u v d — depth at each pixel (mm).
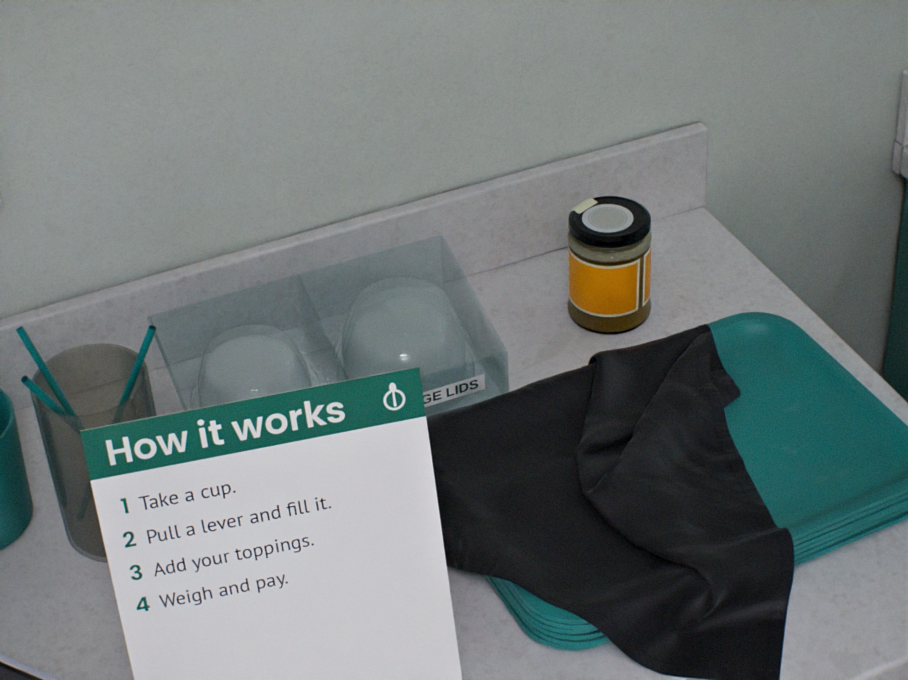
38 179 1424
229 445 1095
